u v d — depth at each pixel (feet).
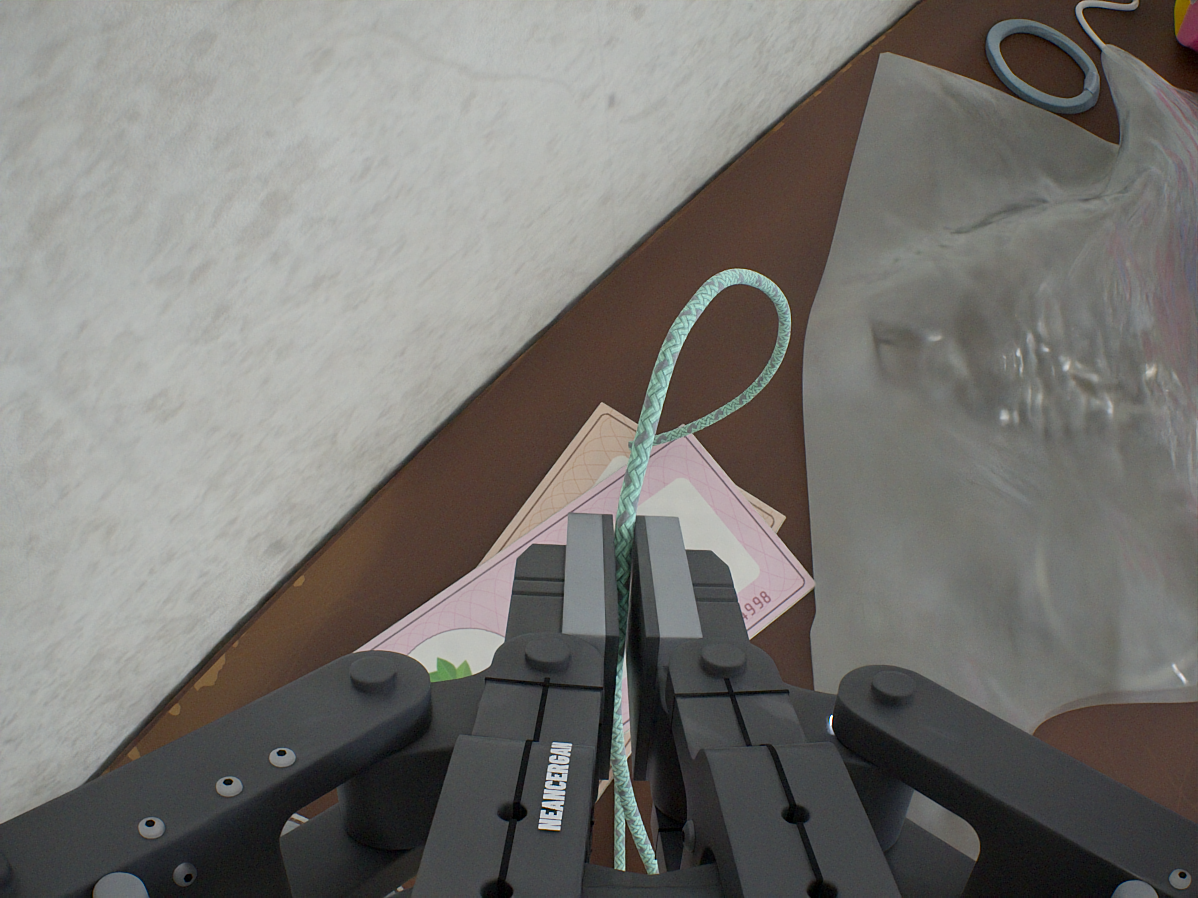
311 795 0.266
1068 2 1.239
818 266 1.013
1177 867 0.213
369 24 0.512
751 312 0.989
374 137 0.590
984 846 0.261
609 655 0.355
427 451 0.930
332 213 0.608
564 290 0.977
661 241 1.028
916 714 0.300
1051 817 0.244
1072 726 0.797
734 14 0.851
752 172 1.069
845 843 0.220
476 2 0.572
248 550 0.801
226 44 0.437
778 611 0.851
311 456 0.791
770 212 1.044
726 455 0.923
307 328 0.671
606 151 0.848
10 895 0.186
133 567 0.669
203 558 0.747
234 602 0.837
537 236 0.856
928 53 1.165
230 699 0.827
